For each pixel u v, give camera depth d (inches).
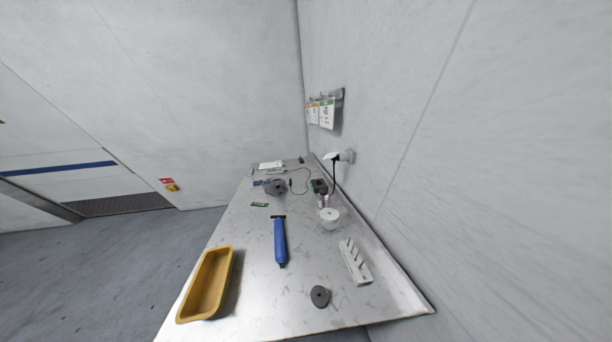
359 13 12.28
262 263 16.20
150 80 37.14
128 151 48.82
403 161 10.77
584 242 4.40
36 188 59.22
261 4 30.95
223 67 37.15
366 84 13.27
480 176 6.52
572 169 4.35
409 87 9.09
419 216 10.33
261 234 20.11
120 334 31.23
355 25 13.13
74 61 33.27
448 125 7.37
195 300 12.86
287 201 26.96
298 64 38.59
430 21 7.24
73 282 42.84
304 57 34.30
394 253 14.24
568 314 4.94
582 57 3.90
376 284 13.39
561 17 4.07
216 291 13.90
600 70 3.72
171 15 30.48
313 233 19.50
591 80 3.85
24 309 37.29
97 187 62.44
